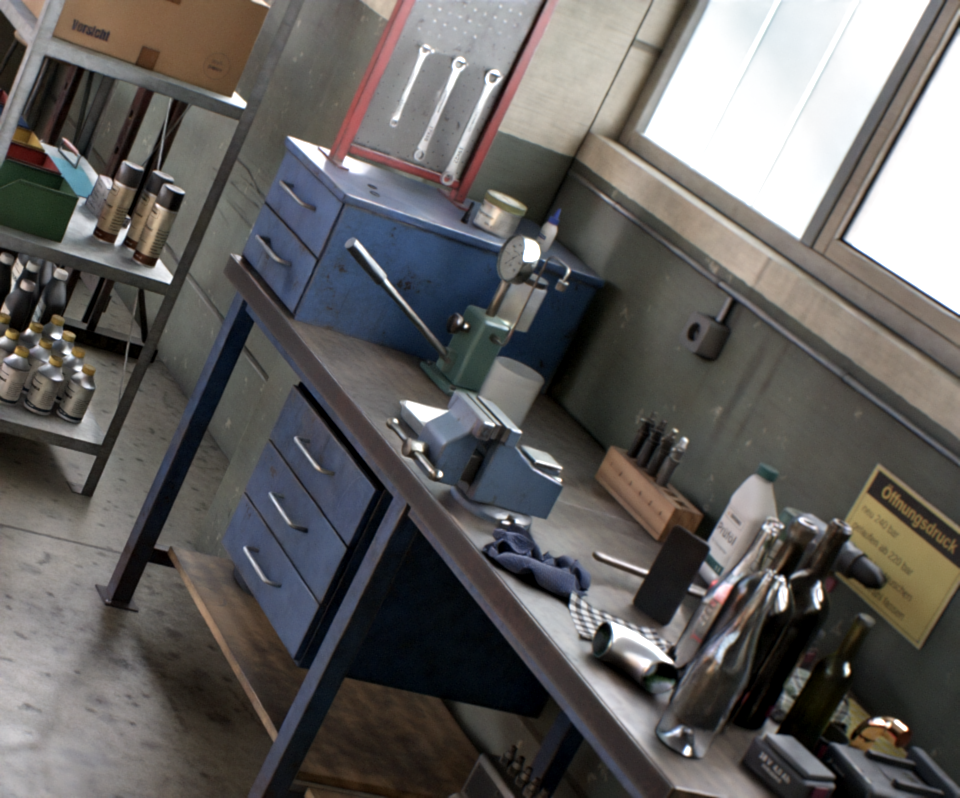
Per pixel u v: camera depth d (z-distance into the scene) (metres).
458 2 4.243
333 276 4.166
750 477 3.671
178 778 4.115
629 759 2.887
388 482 3.755
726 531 3.676
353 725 4.231
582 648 3.135
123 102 7.383
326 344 4.118
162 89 4.799
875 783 2.966
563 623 3.202
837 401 3.734
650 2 4.548
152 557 4.724
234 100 4.919
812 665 3.512
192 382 6.295
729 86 4.390
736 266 4.079
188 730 4.319
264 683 4.242
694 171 4.400
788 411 3.846
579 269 4.347
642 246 4.375
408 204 4.235
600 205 4.550
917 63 3.845
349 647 3.775
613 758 2.919
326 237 4.129
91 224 5.253
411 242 4.181
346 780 3.996
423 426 3.768
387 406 3.895
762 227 4.156
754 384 3.950
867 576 3.340
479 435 3.424
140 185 6.236
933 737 3.354
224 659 4.708
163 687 4.454
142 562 4.710
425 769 4.180
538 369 4.421
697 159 4.440
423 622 3.928
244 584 4.623
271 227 4.370
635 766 2.872
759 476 3.650
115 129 7.394
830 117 4.075
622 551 3.664
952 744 3.316
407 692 4.494
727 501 3.943
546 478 3.528
